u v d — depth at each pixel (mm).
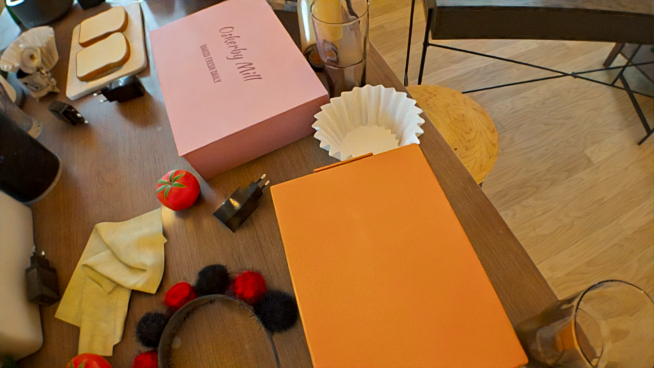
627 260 1241
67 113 551
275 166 499
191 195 451
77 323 400
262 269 423
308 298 311
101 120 578
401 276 315
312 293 313
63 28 755
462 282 308
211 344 382
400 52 1911
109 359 378
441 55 1876
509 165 1498
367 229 340
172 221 466
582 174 1445
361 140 509
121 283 407
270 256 431
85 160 535
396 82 563
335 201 359
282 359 370
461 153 782
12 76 685
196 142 443
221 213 425
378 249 329
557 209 1376
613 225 1317
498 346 278
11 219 434
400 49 1924
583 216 1350
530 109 1644
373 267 321
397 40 1964
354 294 310
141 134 552
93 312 403
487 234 423
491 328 286
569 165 1473
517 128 1593
